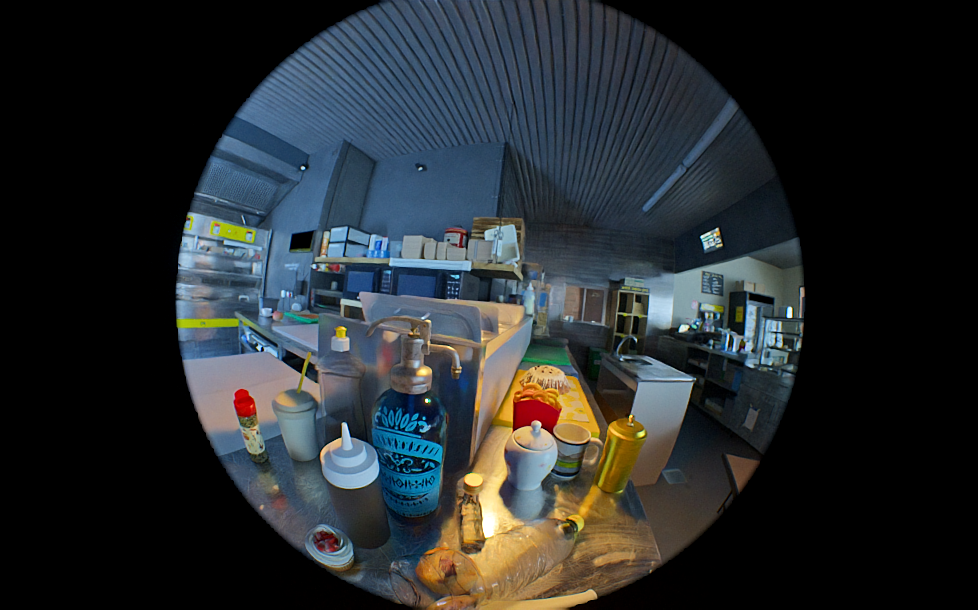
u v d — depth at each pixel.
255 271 2.293
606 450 0.344
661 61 0.671
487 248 1.555
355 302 1.705
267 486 0.171
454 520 0.253
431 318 0.483
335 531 0.143
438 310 0.469
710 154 1.308
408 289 1.541
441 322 0.480
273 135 1.485
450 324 0.475
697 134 1.169
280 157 1.716
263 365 0.743
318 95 1.176
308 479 0.241
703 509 0.637
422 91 1.393
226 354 1.442
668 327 3.718
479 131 1.944
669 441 1.113
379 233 2.422
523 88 1.334
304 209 2.039
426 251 1.661
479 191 2.135
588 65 0.975
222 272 1.565
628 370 1.316
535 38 0.835
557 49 0.895
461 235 1.844
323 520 0.174
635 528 0.206
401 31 0.752
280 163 1.742
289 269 2.062
